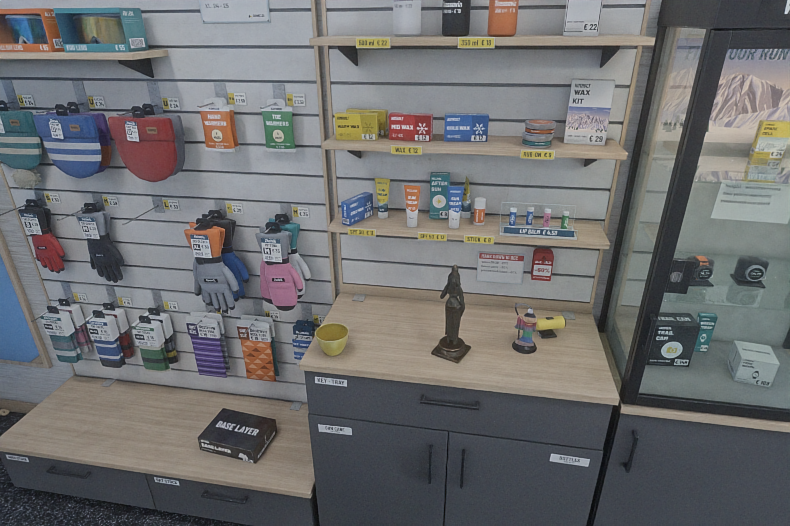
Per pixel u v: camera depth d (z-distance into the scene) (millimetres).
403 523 1748
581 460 1485
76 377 2338
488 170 1593
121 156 1681
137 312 2117
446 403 1450
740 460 1433
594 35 1252
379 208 1624
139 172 1688
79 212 1947
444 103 1529
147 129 1606
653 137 1455
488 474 1576
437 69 1490
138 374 2278
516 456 1524
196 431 2025
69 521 2003
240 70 1596
